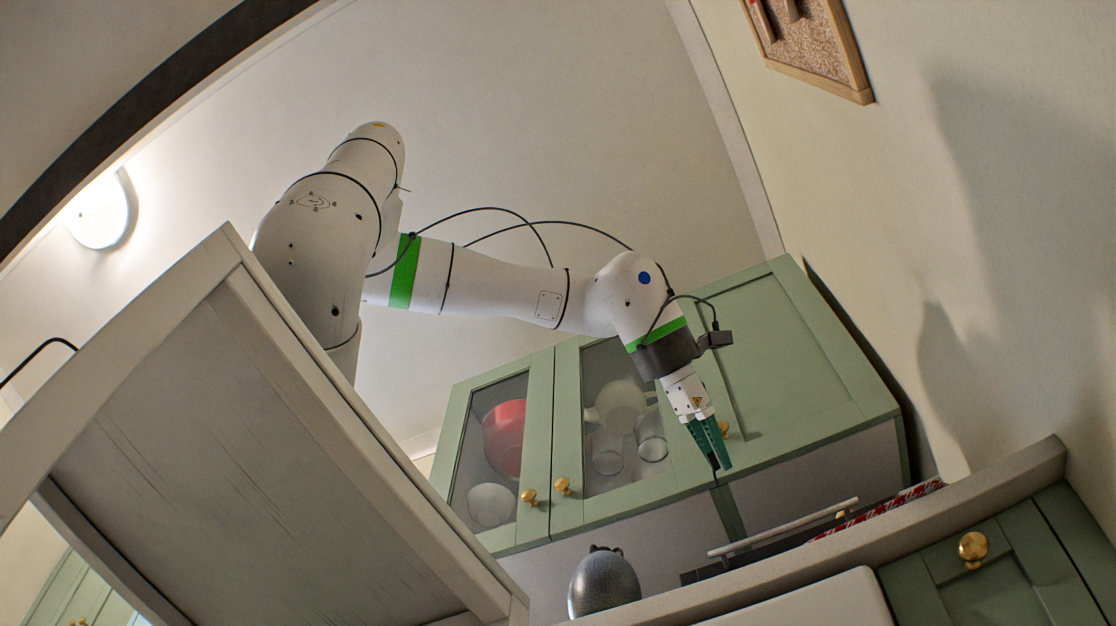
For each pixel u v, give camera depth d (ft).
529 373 6.124
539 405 5.565
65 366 0.870
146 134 5.630
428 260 3.482
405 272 3.452
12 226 6.537
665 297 3.360
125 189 6.485
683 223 6.659
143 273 7.060
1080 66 1.007
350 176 2.369
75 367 0.890
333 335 2.142
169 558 1.979
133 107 5.898
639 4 5.573
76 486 1.846
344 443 1.574
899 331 3.501
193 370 1.596
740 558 3.197
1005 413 2.246
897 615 1.777
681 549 4.245
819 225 4.565
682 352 3.330
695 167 6.360
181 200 6.610
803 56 2.975
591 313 3.659
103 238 6.562
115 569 1.937
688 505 4.052
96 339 0.953
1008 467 1.827
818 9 2.425
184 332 1.541
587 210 6.632
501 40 5.797
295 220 1.947
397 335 7.401
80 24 5.482
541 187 6.527
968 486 1.867
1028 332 1.833
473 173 6.471
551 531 4.230
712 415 3.365
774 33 3.262
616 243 6.797
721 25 4.676
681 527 4.146
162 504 1.850
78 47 5.620
